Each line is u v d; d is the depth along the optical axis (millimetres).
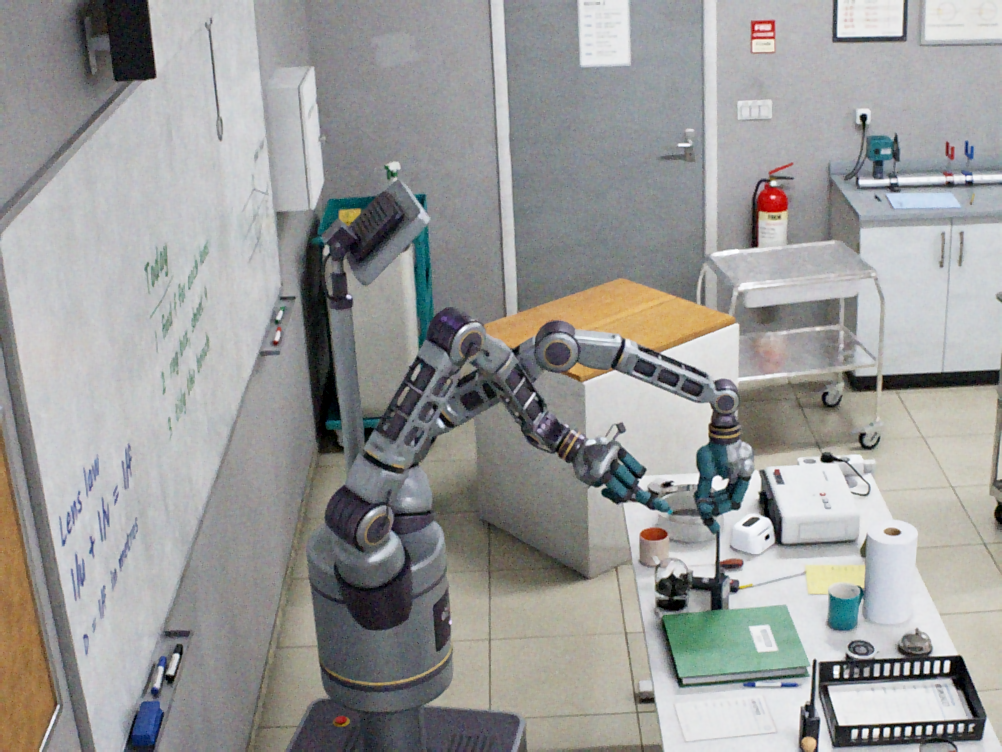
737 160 7082
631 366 3862
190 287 4059
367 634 3800
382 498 3591
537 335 3887
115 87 3395
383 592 3695
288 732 4768
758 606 3915
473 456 6496
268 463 5297
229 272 4637
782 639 3706
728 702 3538
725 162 7085
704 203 7163
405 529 3914
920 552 5572
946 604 5238
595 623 5266
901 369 6812
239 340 4758
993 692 4747
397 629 3802
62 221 2895
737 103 6972
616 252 7259
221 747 4218
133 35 3017
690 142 7016
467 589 5514
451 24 6831
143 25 3009
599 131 7029
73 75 3055
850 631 3783
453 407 3905
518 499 5746
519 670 5028
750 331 7416
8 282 2560
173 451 3769
